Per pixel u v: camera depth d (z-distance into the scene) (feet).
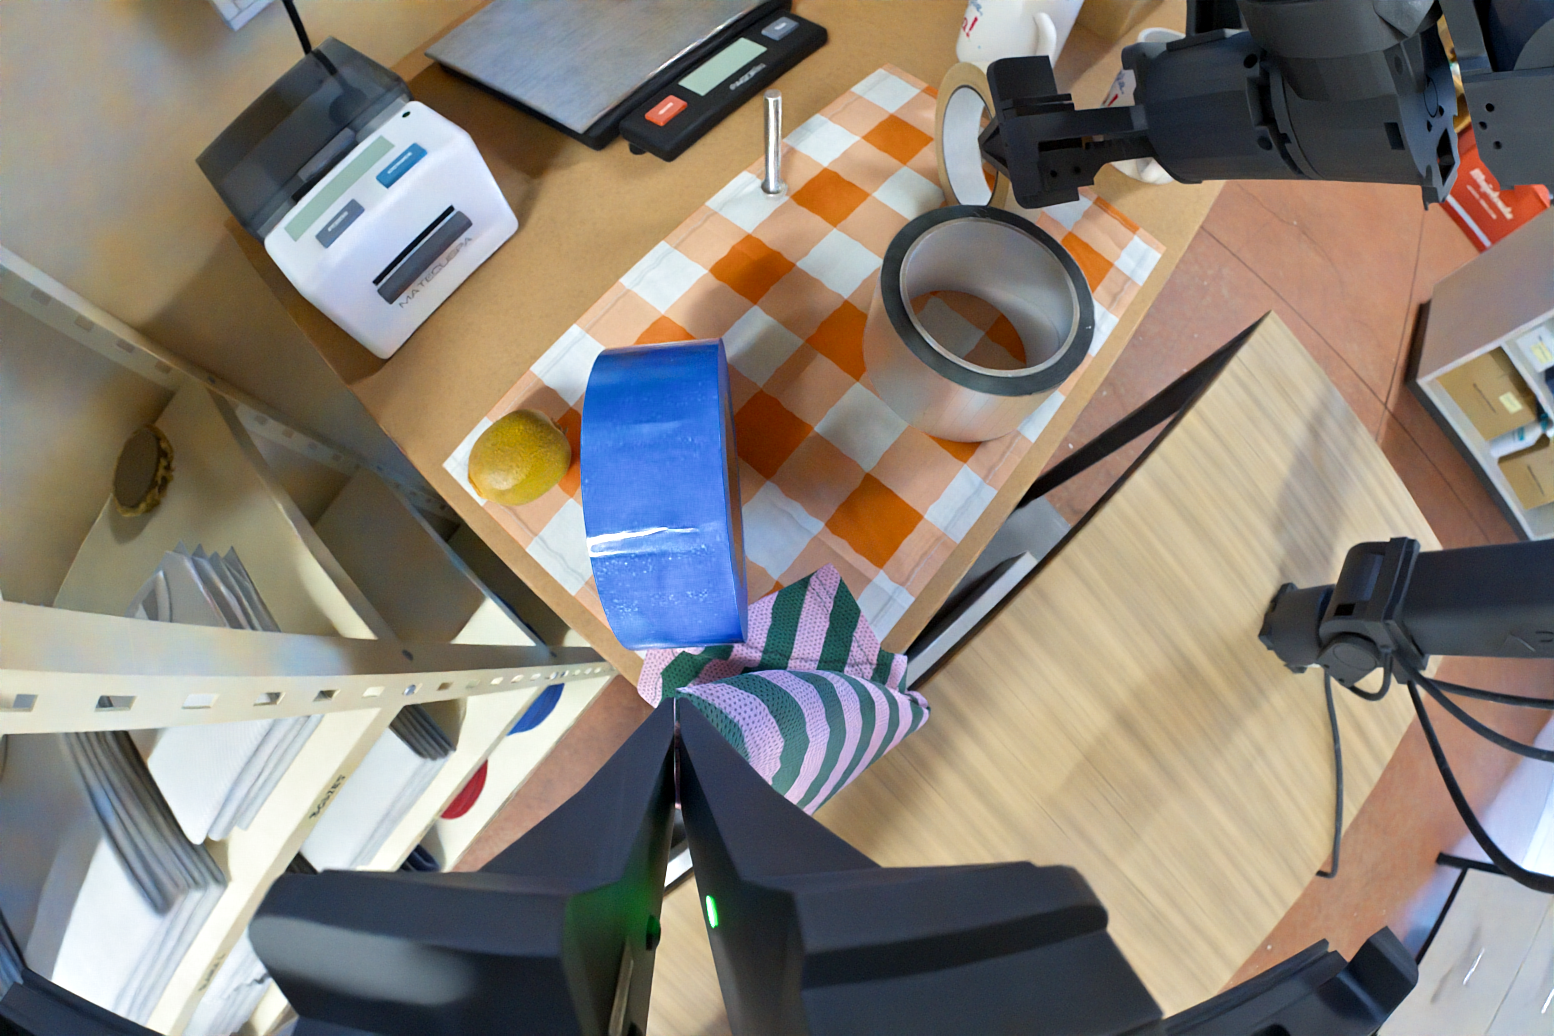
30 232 0.723
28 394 0.917
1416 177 0.381
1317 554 1.388
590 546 0.680
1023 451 1.154
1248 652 1.326
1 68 0.430
